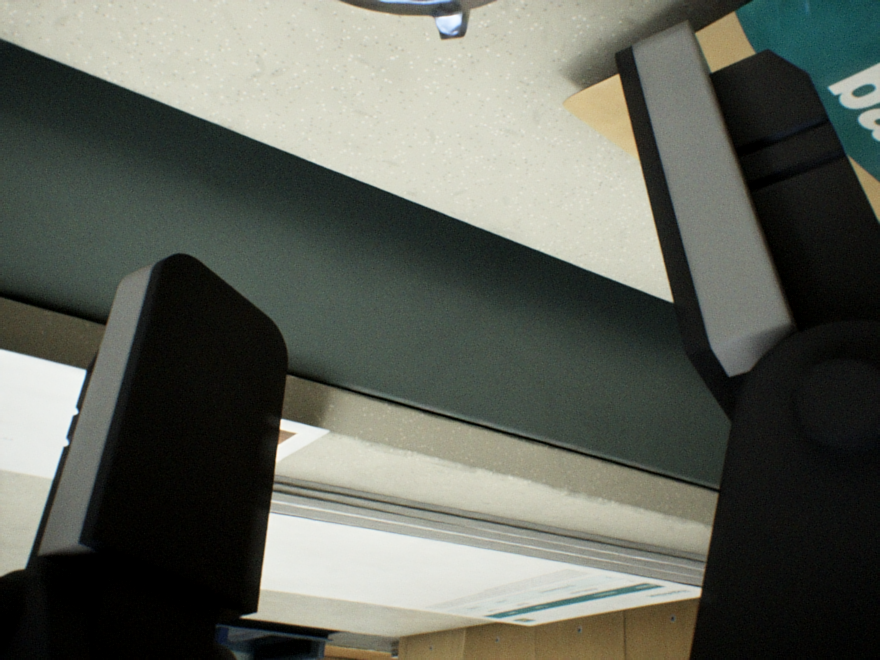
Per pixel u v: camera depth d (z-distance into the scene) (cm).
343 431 37.2
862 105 27.2
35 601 7.4
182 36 31.6
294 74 33.0
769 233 6.4
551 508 44.7
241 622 210.6
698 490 47.2
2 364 31.1
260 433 10.2
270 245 38.8
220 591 8.8
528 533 47.1
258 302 37.4
